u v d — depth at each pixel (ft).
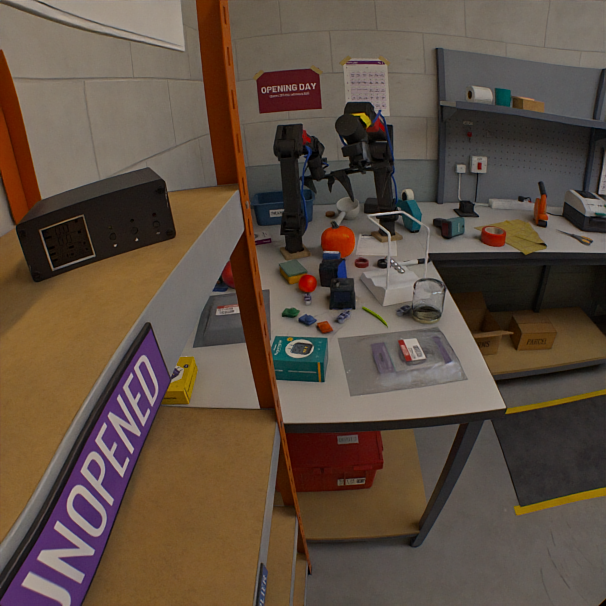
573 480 3.956
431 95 5.032
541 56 4.379
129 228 0.822
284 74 5.017
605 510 3.475
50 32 1.421
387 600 3.126
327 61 4.877
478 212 5.434
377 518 3.650
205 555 1.239
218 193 1.256
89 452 0.372
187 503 1.477
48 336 0.542
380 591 3.244
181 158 3.568
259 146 5.660
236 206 1.232
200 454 1.738
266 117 5.404
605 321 7.022
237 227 1.241
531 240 4.374
